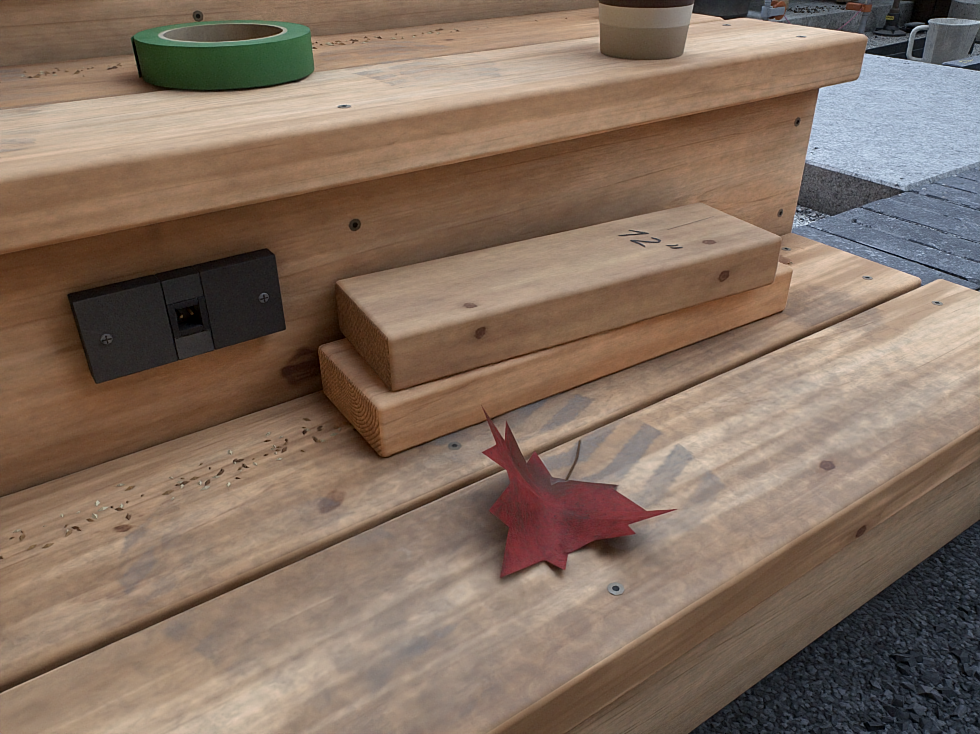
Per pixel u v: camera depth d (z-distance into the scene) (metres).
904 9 3.058
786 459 0.480
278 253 0.493
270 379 0.526
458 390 0.488
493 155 0.555
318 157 0.450
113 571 0.403
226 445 0.493
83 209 0.392
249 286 0.475
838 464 0.476
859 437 0.499
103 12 0.605
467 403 0.497
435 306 0.484
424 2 0.747
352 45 0.657
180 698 0.340
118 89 0.516
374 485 0.460
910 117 1.577
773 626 0.532
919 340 0.604
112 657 0.358
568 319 0.512
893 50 2.500
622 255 0.550
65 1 0.589
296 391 0.541
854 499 0.450
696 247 0.562
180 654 0.360
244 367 0.511
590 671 0.355
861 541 0.560
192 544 0.419
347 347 0.519
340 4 0.703
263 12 0.670
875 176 1.264
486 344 0.489
